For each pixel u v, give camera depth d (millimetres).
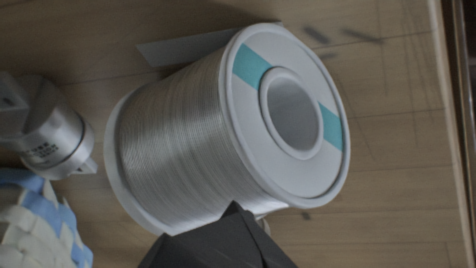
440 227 292
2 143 207
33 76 215
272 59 171
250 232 112
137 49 197
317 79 186
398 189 262
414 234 303
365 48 183
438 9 183
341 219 298
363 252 334
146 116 176
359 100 207
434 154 232
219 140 154
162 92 176
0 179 267
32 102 208
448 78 221
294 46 182
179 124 163
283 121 187
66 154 220
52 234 278
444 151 230
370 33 177
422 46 179
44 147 212
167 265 57
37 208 267
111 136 184
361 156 241
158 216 183
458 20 1013
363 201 277
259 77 164
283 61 175
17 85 200
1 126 205
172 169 168
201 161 160
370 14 170
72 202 322
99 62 206
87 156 228
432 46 178
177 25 184
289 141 183
